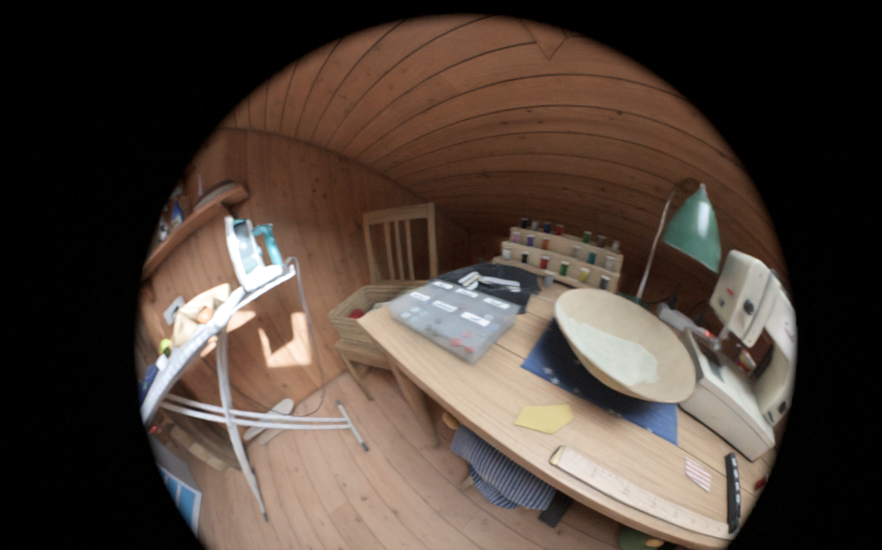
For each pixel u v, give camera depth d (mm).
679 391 139
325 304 926
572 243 489
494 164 526
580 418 201
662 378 189
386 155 570
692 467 101
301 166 427
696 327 295
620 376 233
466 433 477
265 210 419
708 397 127
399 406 1033
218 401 455
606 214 521
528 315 375
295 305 777
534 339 317
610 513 115
